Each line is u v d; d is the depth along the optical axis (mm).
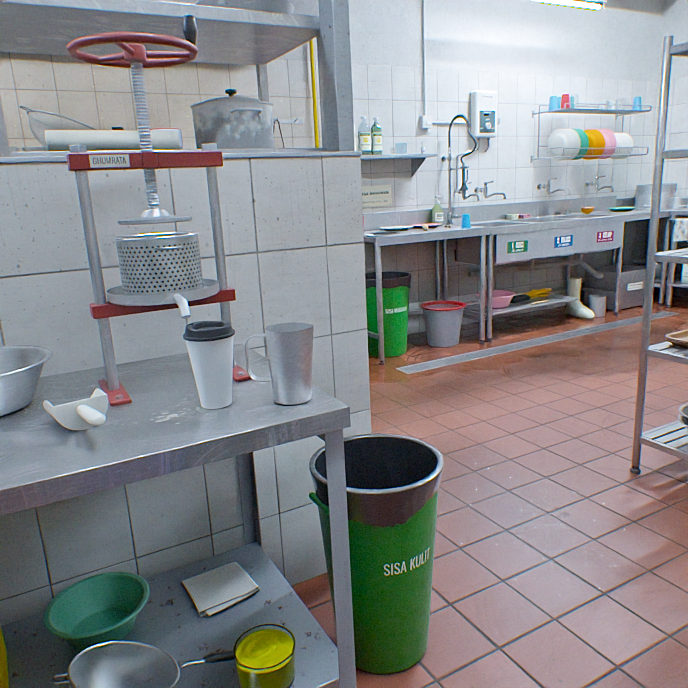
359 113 4289
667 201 5523
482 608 1703
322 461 1538
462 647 1564
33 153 1382
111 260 1409
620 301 5326
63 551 1487
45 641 1372
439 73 4542
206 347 1072
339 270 1705
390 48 4307
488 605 1714
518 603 1716
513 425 2963
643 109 5688
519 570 1862
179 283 1185
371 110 4330
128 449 956
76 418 1036
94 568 1532
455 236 4132
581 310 5088
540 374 3721
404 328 4246
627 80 5512
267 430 1026
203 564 1630
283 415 1069
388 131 4429
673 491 2278
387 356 4244
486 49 4703
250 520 1703
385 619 1431
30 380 1156
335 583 1175
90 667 1199
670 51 2039
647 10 5461
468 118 4748
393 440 1606
